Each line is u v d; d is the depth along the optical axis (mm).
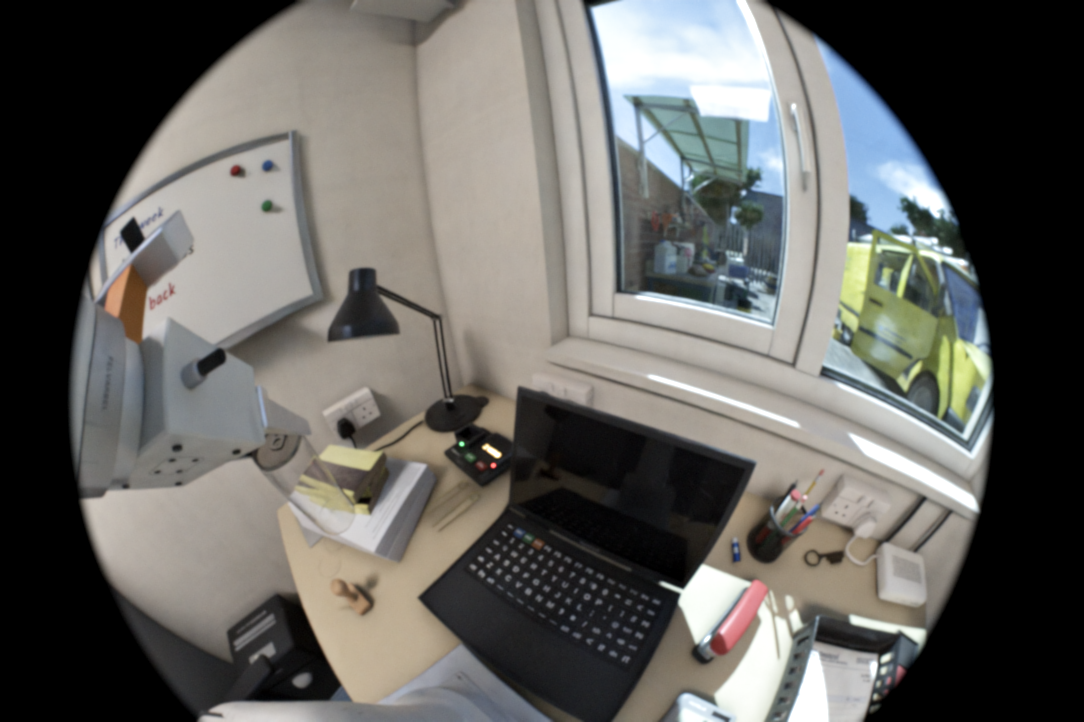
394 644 276
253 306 374
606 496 353
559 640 277
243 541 421
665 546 310
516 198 476
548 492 413
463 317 788
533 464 419
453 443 675
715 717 128
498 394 850
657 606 294
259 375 436
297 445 187
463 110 399
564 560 382
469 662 256
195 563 268
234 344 335
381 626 299
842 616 150
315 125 287
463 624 303
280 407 155
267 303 400
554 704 197
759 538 335
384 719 75
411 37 257
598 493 359
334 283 527
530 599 334
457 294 754
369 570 385
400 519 435
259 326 374
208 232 216
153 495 184
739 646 212
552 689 218
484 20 194
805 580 246
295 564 367
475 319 756
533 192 447
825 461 299
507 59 267
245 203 260
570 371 627
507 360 753
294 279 434
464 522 480
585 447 358
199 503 311
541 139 388
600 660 245
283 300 430
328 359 577
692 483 278
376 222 547
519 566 381
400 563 404
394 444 687
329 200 426
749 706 124
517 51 245
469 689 218
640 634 264
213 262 256
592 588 337
